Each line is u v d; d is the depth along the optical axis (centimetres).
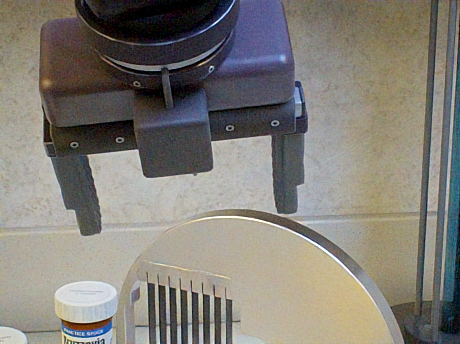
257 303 67.4
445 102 81.4
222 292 68.4
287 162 52.7
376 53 96.9
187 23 42.8
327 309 65.3
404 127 99.5
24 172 95.5
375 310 63.8
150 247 69.8
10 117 93.8
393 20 96.2
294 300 66.1
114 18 42.4
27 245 95.3
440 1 96.4
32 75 93.0
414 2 96.0
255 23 47.1
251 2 47.9
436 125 99.9
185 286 69.5
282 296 66.4
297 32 95.3
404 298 102.4
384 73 97.6
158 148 45.7
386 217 99.9
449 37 79.9
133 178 97.1
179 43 42.4
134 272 71.0
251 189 99.1
